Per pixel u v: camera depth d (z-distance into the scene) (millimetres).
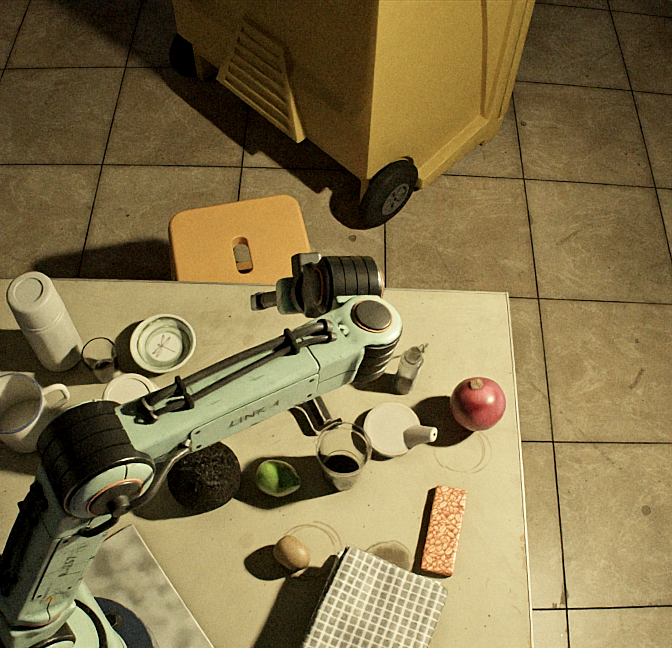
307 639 965
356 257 669
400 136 2039
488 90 2196
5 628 659
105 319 1243
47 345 1124
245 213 1704
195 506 1084
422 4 1689
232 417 583
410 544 1100
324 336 605
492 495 1137
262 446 1158
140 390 1043
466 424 1126
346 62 1827
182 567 1073
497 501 1133
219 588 1062
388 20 1638
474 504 1130
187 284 1278
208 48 2220
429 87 1973
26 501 574
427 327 1258
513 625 1053
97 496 532
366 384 1210
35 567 600
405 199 2225
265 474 1093
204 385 579
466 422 1123
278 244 1671
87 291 1265
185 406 568
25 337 1223
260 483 1096
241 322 1250
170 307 1257
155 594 1043
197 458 1066
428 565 1073
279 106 2105
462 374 1223
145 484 561
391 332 621
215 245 1664
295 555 1041
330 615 981
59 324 1106
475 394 1113
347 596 996
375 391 1205
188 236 1672
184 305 1260
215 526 1101
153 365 1198
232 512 1111
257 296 830
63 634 722
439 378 1219
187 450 572
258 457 1150
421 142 2153
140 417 559
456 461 1159
